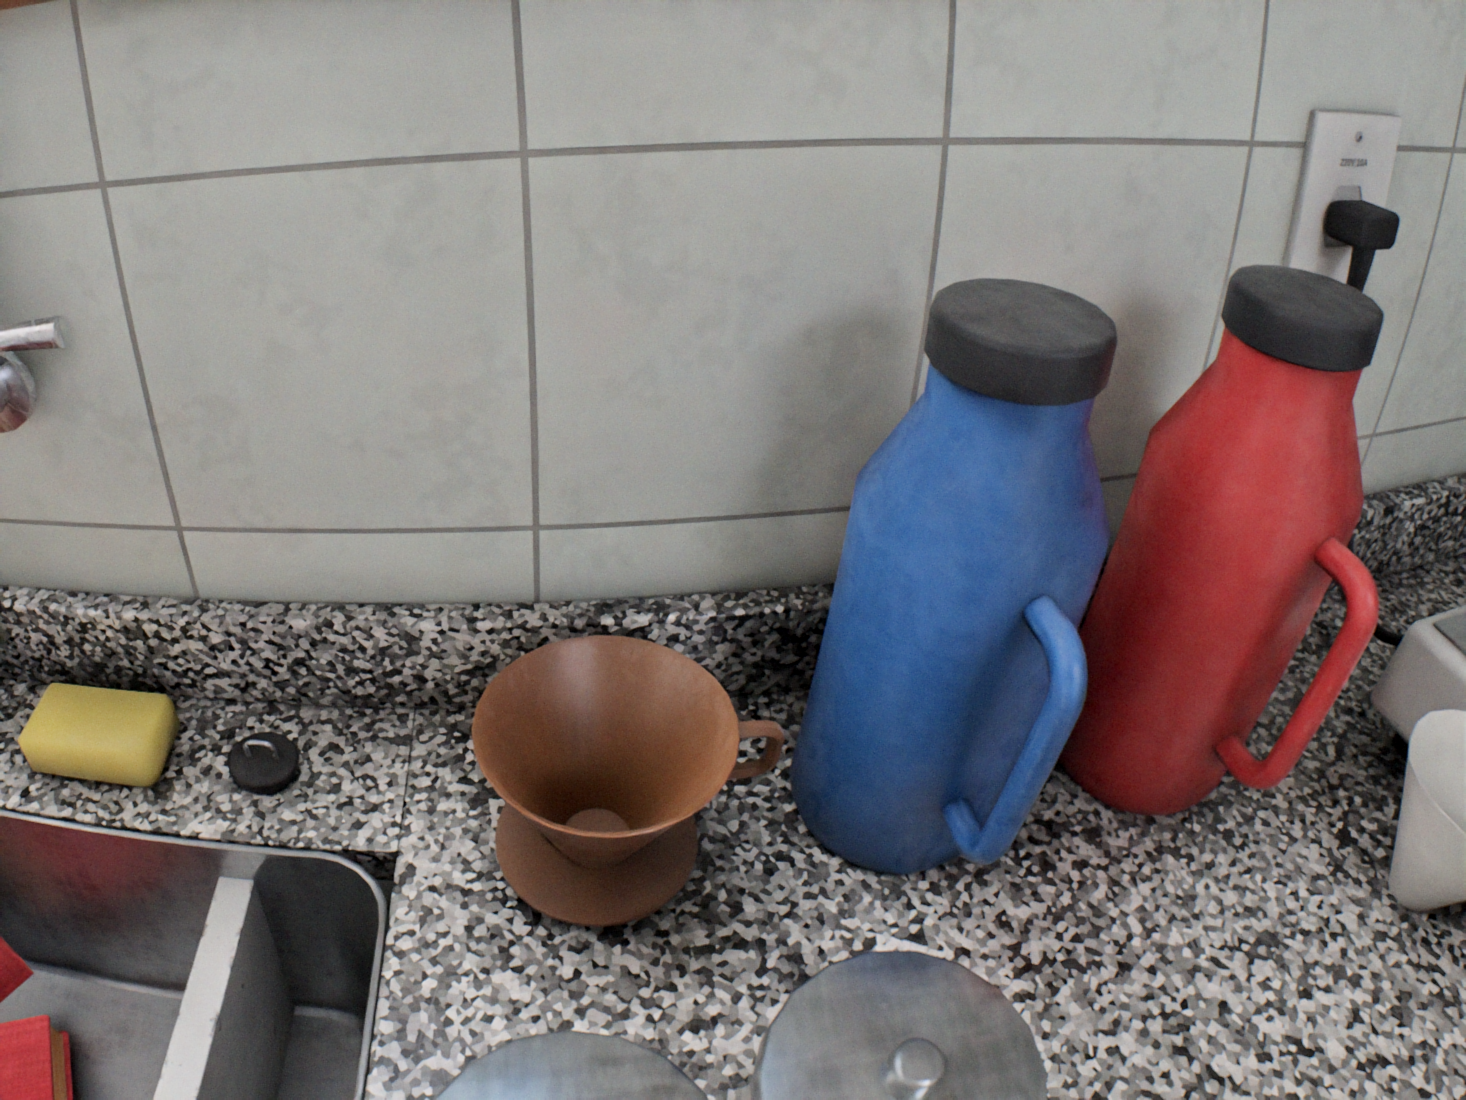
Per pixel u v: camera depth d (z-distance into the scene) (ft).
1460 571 1.194
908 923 0.991
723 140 1.199
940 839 1.018
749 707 1.471
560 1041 0.727
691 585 1.488
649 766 1.220
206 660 1.582
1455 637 0.821
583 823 1.239
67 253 1.368
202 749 1.504
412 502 1.474
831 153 1.187
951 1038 0.626
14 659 1.656
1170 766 0.969
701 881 1.144
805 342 1.297
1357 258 1.027
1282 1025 0.625
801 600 1.422
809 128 1.177
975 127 1.143
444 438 1.421
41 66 1.257
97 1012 1.427
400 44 1.198
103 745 1.393
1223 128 1.077
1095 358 0.799
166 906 1.380
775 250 1.249
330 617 1.528
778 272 1.261
